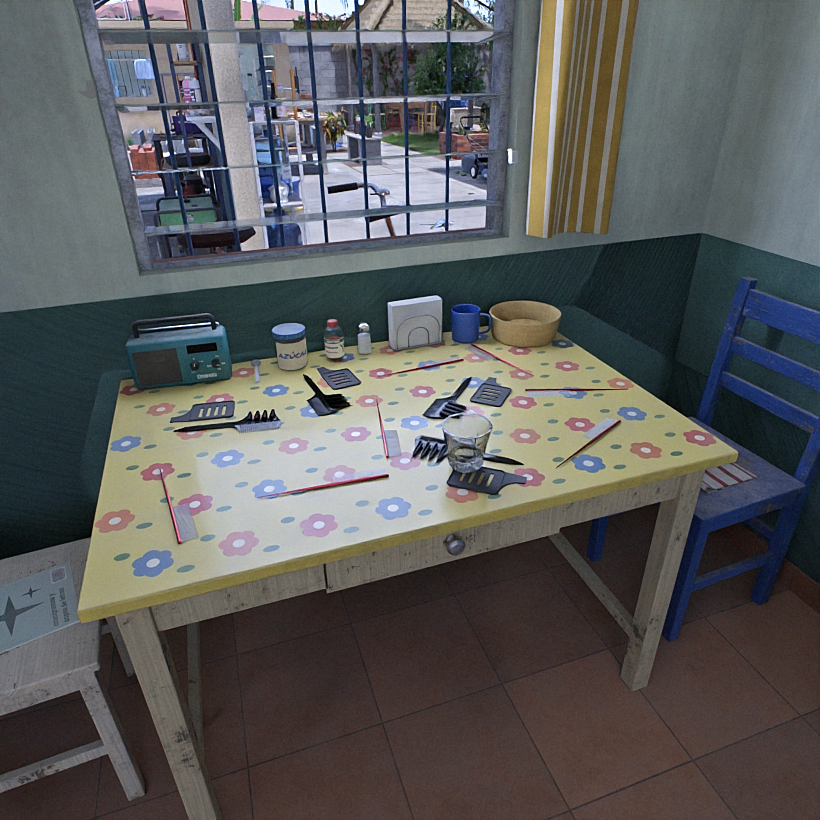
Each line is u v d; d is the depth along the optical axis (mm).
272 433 1280
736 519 1543
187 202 4610
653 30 1586
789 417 1603
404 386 1461
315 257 1575
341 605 1827
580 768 1386
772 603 1802
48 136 1270
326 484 1106
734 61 1702
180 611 974
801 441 1726
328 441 1247
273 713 1521
